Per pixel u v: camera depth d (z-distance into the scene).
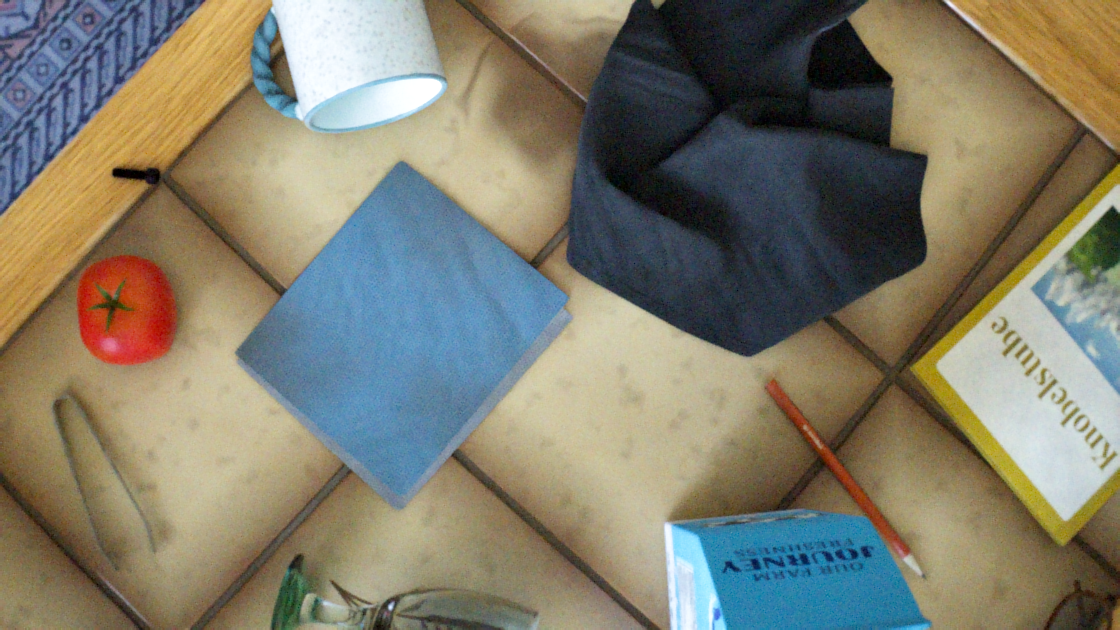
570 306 0.795
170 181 0.821
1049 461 0.756
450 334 0.790
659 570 0.758
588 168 0.788
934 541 0.757
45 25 1.436
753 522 0.664
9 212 0.816
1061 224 0.789
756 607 0.537
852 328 0.788
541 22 0.836
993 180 0.807
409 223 0.806
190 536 0.767
